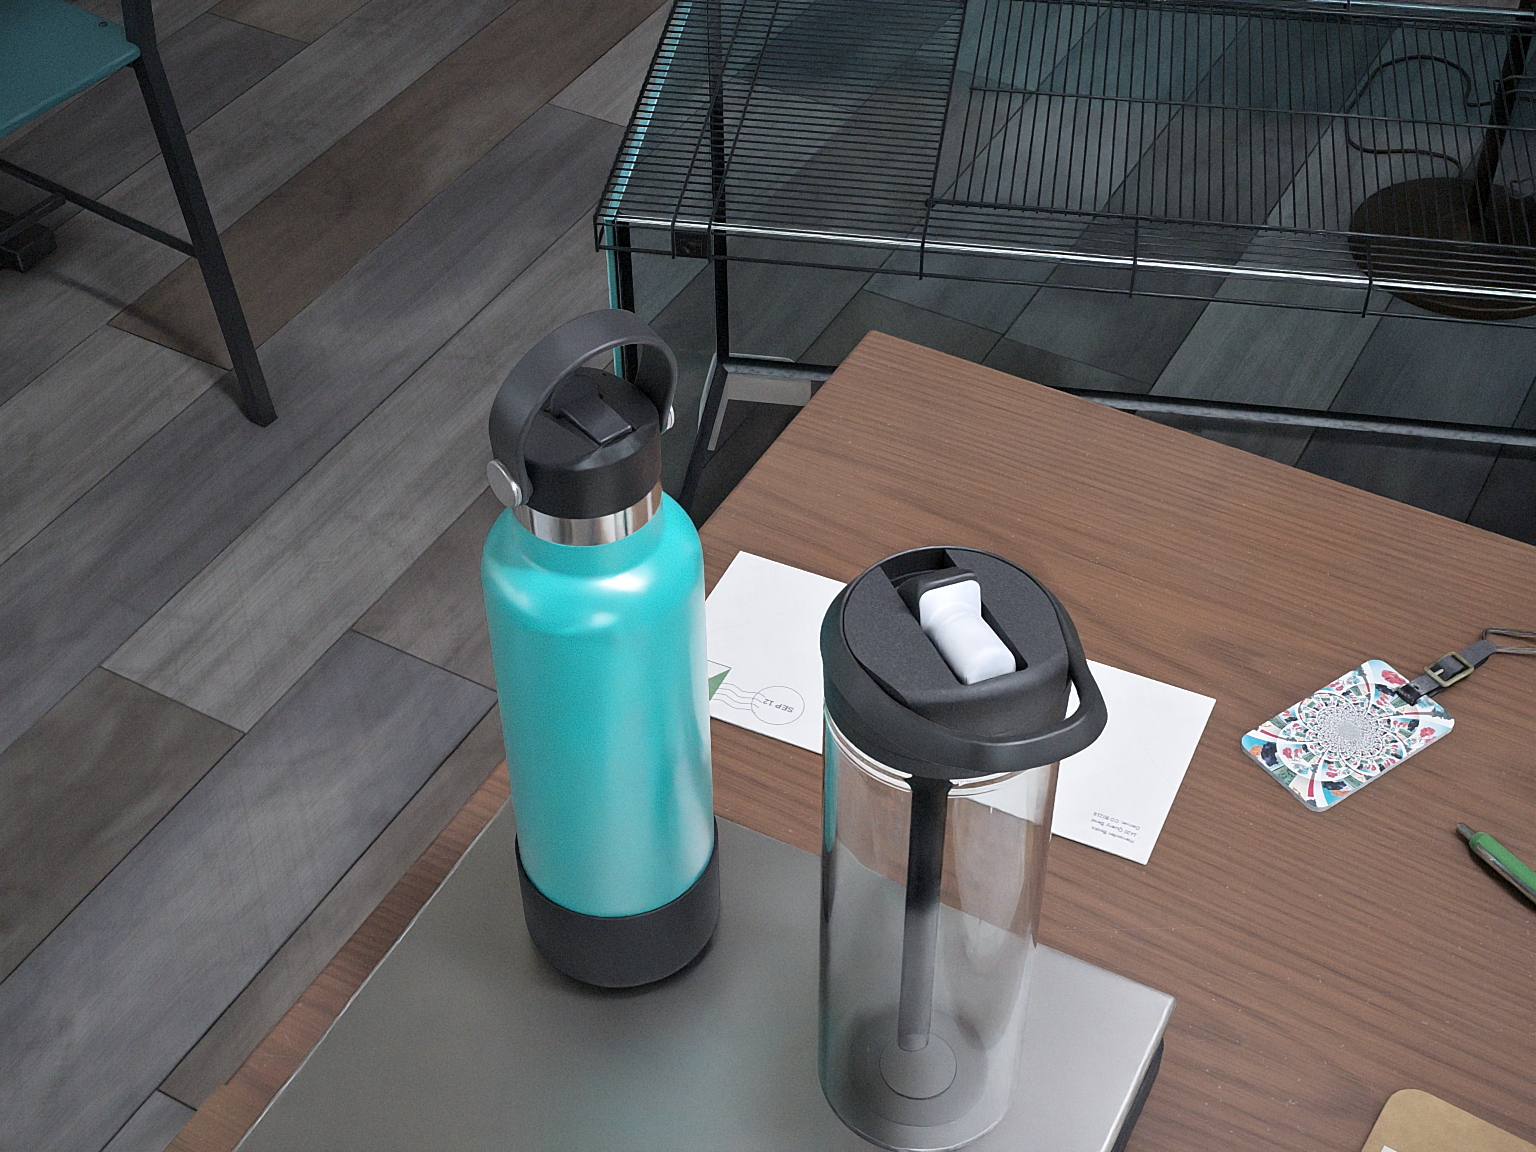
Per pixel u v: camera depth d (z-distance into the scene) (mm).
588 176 2644
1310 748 955
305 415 2314
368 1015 805
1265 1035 851
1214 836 924
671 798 743
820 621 1018
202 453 2270
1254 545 1056
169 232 2565
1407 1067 839
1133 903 898
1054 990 810
